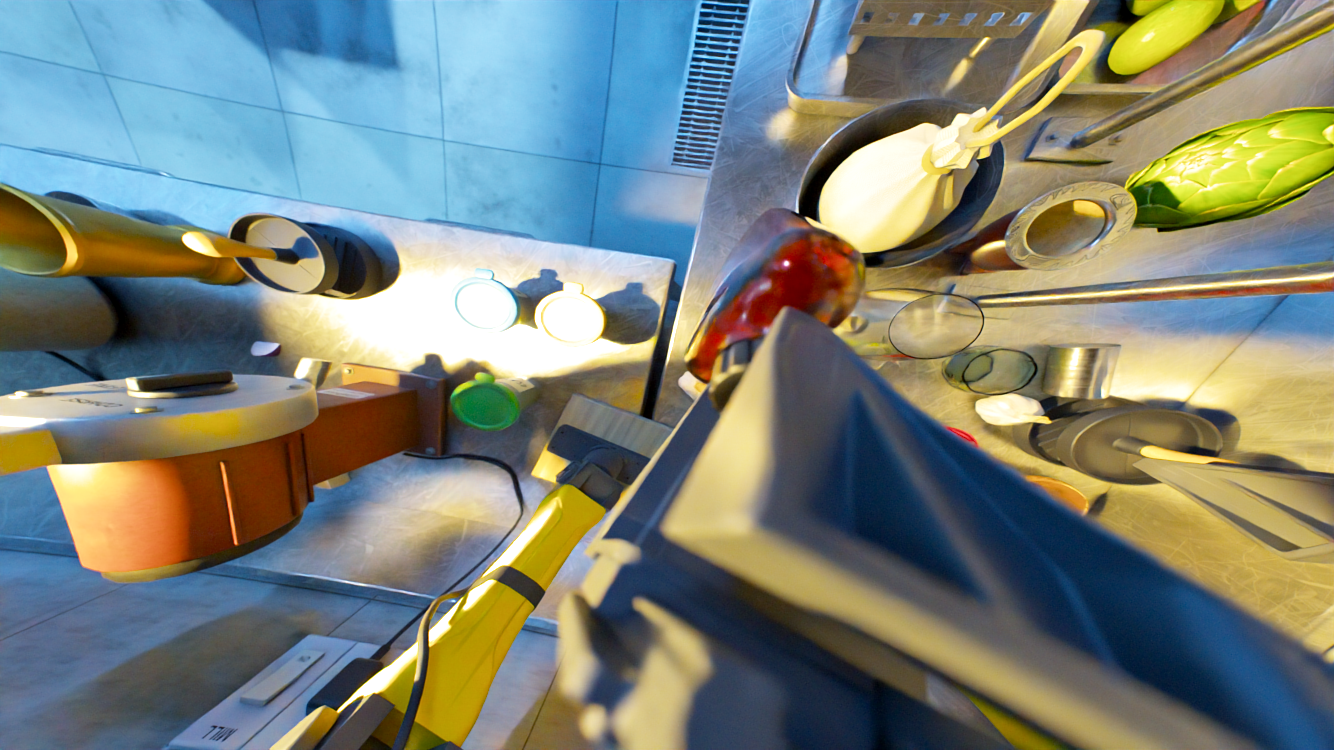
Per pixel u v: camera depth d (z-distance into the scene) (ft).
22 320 1.603
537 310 1.343
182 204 1.604
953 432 0.196
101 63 4.160
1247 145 0.926
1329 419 1.108
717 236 1.370
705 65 3.450
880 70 1.161
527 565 0.878
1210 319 1.278
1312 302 1.194
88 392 1.013
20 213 1.357
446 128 3.897
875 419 0.180
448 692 0.636
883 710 0.171
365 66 3.823
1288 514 0.670
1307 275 0.642
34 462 0.874
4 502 1.808
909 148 0.896
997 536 0.166
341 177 4.203
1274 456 1.169
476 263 1.525
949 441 0.195
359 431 1.508
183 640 1.352
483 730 1.183
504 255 1.498
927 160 0.844
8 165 1.641
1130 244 1.235
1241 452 1.223
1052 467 1.499
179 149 4.341
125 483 0.986
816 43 1.160
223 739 1.035
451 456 1.850
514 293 1.361
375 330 1.690
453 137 3.915
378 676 0.650
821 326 0.276
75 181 1.629
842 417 0.194
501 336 1.621
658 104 3.582
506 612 0.775
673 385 1.591
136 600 1.475
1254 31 1.060
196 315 1.777
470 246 1.504
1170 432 1.240
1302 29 0.783
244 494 1.144
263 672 1.176
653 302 1.482
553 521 1.030
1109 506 1.484
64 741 1.116
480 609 0.754
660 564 0.178
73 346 1.776
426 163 4.034
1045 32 1.085
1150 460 0.845
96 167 1.597
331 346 1.747
